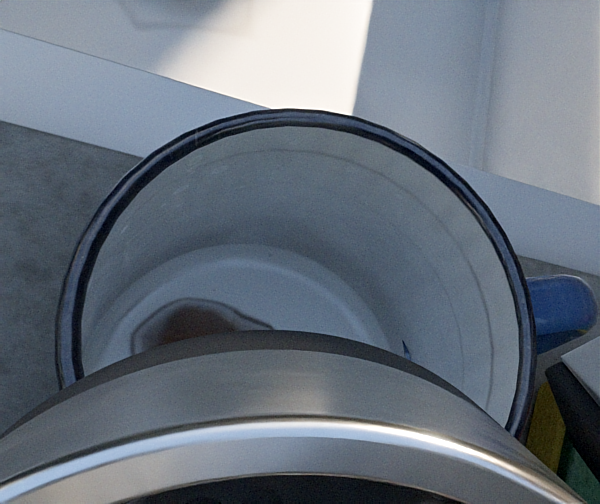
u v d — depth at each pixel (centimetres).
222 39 48.9
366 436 5.3
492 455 5.6
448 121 53.8
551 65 47.3
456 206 18.0
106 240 15.0
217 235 21.6
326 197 19.9
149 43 46.9
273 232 22.0
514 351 17.3
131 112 24.4
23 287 20.7
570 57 45.3
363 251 21.7
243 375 6.5
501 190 29.1
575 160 41.6
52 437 5.6
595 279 28.3
